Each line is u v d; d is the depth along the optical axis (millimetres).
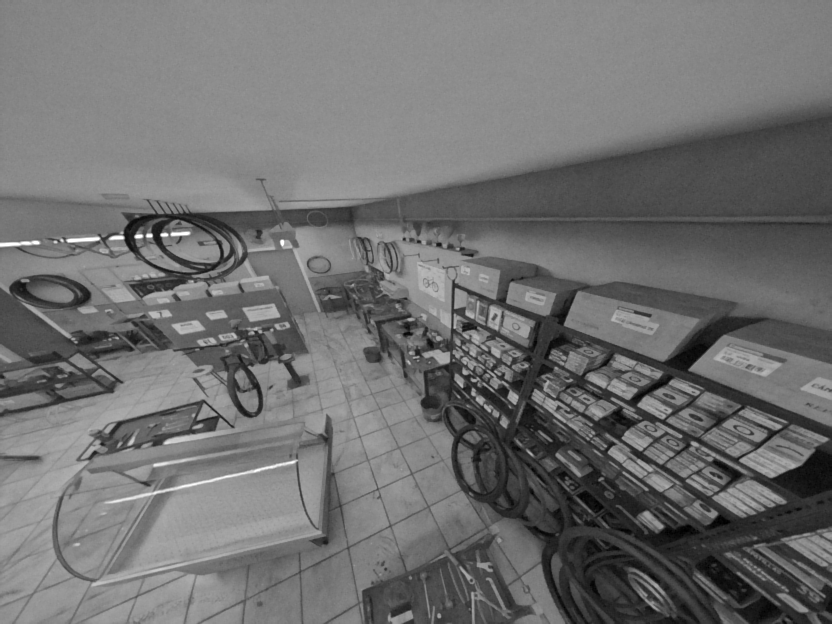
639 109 510
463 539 1834
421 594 1255
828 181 654
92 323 4626
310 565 1738
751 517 803
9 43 246
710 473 923
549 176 1298
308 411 3123
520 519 1840
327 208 5082
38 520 2092
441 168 1091
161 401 3433
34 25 226
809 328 741
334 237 5460
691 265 941
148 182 1068
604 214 1136
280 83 344
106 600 1623
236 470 1765
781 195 722
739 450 791
